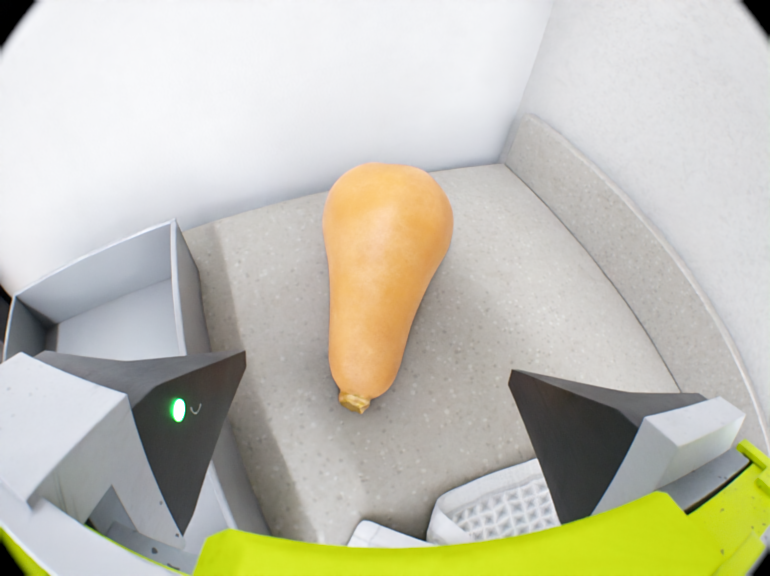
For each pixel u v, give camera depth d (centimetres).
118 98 11.7
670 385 17.6
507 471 13.7
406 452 14.2
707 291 15.2
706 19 6.6
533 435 8.6
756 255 10.6
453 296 19.5
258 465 12.9
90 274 13.3
